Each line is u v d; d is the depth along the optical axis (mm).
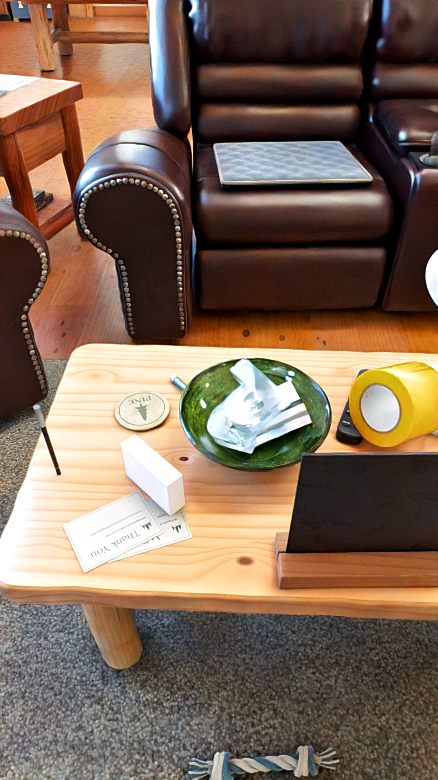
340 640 1109
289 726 993
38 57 4532
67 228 2464
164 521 811
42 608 1155
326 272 1742
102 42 4730
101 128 3499
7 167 1839
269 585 738
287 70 1900
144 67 4723
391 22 1821
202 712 1010
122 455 844
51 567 755
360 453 593
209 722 998
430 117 1701
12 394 1471
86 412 978
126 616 925
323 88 1922
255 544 784
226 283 1754
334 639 1111
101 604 758
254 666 1071
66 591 737
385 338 1873
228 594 728
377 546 729
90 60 4923
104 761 950
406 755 959
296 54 1888
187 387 897
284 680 1052
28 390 1502
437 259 817
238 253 1708
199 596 729
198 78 1900
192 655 1086
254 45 1856
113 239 1516
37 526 804
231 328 1910
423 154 1642
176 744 971
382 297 1854
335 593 729
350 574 712
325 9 1792
